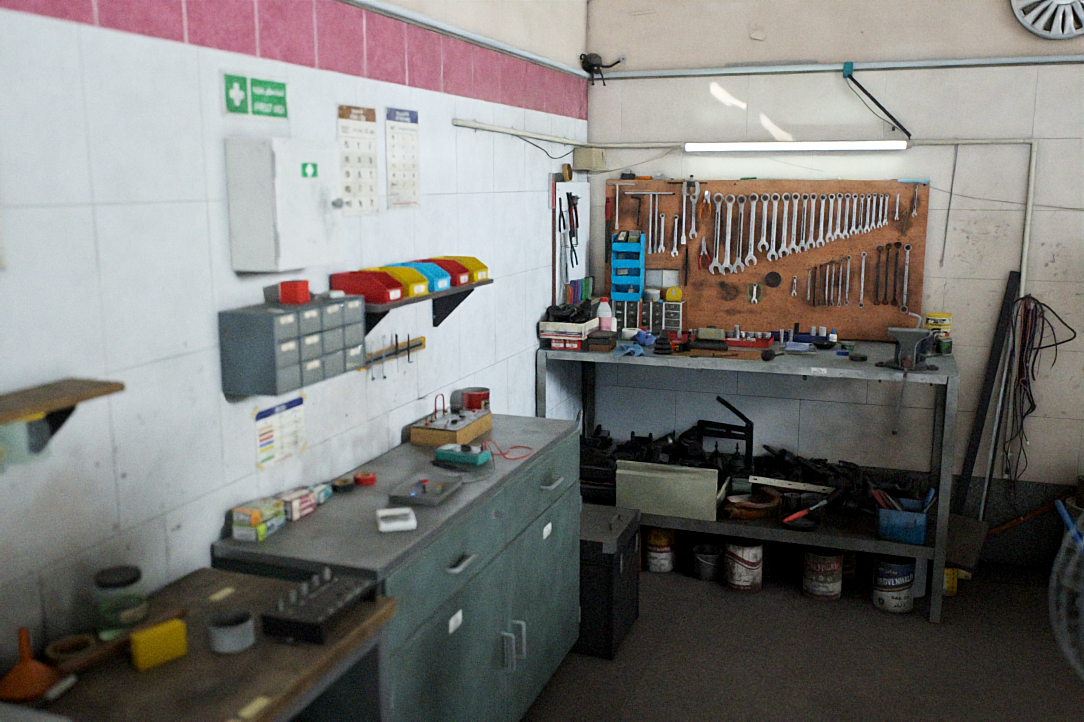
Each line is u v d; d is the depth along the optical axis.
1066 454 4.282
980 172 4.205
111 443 1.948
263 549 2.213
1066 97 4.047
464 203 3.463
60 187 1.790
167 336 2.080
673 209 4.653
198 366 2.180
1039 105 4.085
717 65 4.510
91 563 1.917
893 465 4.542
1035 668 3.496
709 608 3.991
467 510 2.535
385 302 2.611
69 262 1.820
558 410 4.605
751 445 4.658
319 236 2.370
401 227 3.034
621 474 4.218
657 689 3.355
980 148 4.189
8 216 1.688
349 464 2.826
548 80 4.197
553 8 4.234
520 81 3.893
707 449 4.832
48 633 1.827
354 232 2.772
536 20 4.050
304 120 2.506
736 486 4.367
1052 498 4.326
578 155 4.564
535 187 4.128
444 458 2.902
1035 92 4.082
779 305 4.562
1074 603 3.962
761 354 3.969
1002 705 3.250
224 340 2.234
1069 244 4.137
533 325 4.210
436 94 3.203
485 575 2.646
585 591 3.550
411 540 2.269
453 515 2.453
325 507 2.498
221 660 1.783
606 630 3.549
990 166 4.188
